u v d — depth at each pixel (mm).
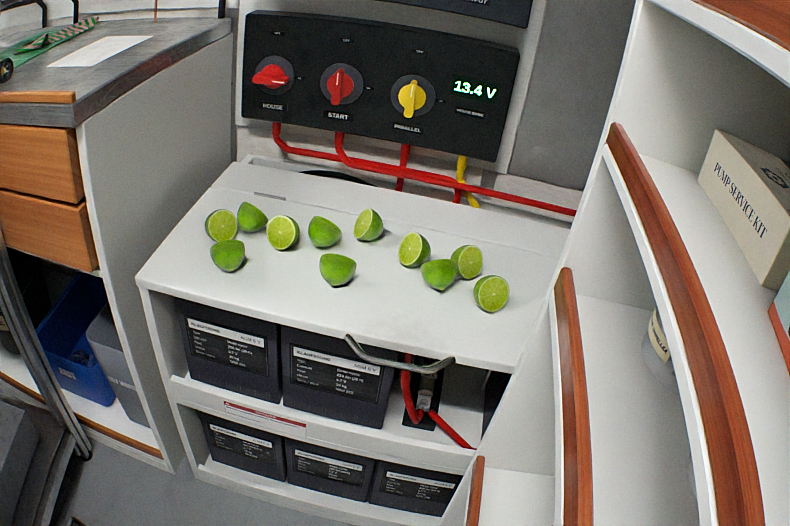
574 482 318
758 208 292
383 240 860
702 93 369
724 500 145
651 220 294
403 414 934
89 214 650
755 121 366
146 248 826
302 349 812
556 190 1031
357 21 854
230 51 955
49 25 952
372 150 1055
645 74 374
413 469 968
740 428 156
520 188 1045
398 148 1029
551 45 853
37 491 800
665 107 387
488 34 859
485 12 773
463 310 752
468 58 847
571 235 486
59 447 917
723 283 274
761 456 170
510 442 684
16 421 820
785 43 139
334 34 859
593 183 446
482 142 938
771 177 302
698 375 199
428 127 940
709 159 375
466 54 844
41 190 618
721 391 175
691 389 203
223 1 865
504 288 749
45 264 1471
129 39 769
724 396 172
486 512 665
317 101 944
